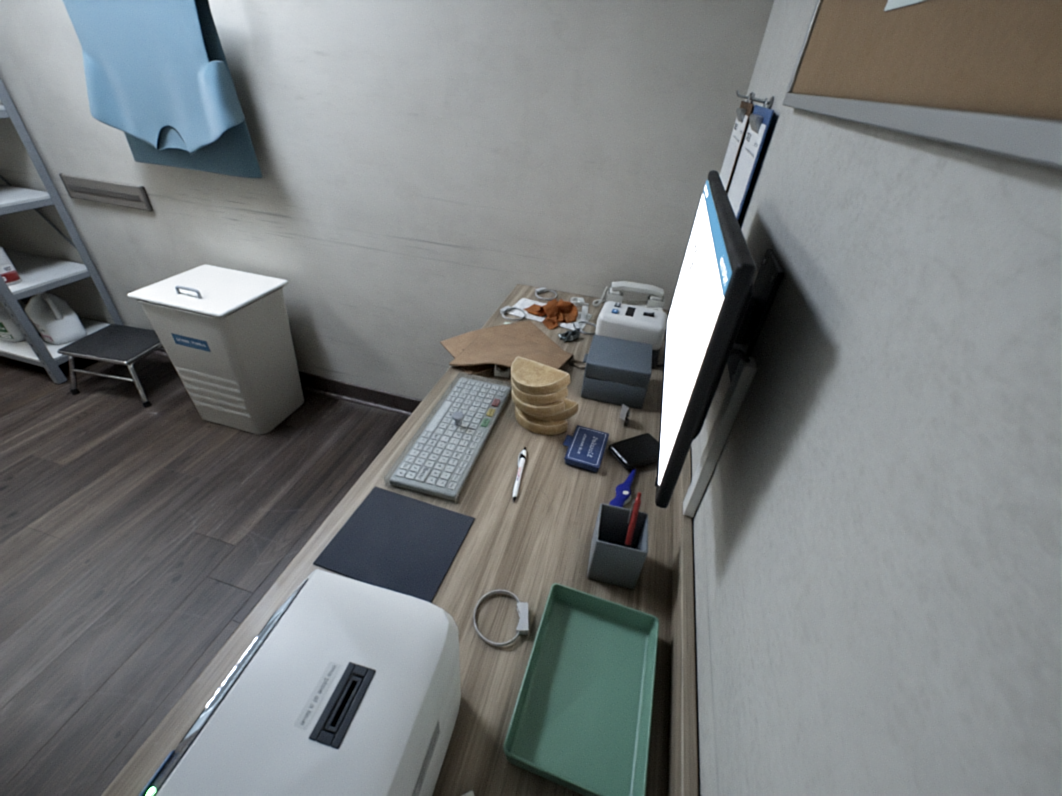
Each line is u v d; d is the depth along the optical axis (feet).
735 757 1.309
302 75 4.874
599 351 3.577
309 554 2.340
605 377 3.463
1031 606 0.570
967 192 0.856
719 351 1.375
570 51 4.104
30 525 5.160
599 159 4.514
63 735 3.637
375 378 7.041
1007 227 0.742
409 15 4.300
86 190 6.526
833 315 1.306
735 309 1.293
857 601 0.914
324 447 6.488
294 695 1.246
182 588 4.679
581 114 4.347
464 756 1.698
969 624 0.651
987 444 0.688
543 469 2.948
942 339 0.836
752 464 1.711
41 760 3.504
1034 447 0.612
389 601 1.483
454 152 4.867
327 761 1.134
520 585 2.276
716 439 2.135
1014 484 0.629
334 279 6.228
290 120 5.181
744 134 3.352
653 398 3.686
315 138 5.214
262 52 4.860
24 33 5.520
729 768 1.333
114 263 7.275
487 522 2.577
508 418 3.354
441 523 2.539
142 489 5.674
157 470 5.941
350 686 1.277
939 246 0.903
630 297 5.195
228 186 5.892
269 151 5.463
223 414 6.545
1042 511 0.582
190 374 6.208
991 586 0.630
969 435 0.726
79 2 4.745
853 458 1.042
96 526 5.205
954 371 0.788
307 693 1.252
